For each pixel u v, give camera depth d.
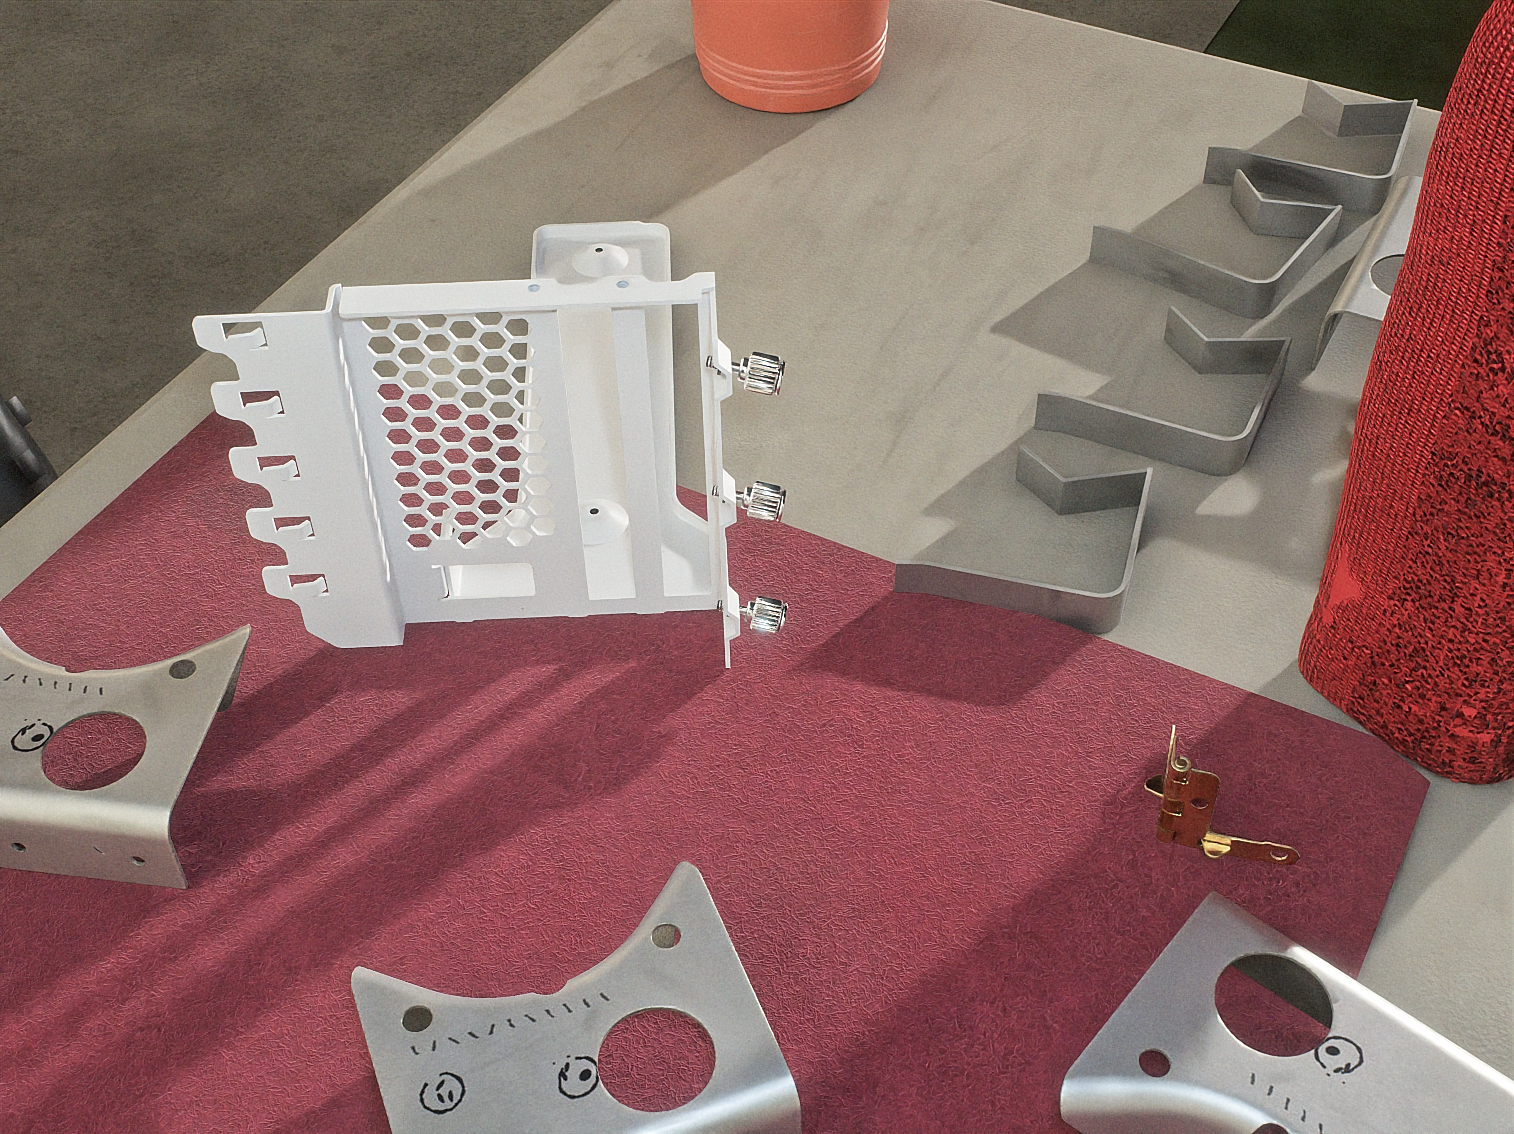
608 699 0.508
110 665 0.519
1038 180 0.678
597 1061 0.404
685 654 0.518
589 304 0.441
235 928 0.459
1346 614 0.485
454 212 0.670
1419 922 0.458
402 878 0.468
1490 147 0.387
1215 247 0.648
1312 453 0.575
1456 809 0.482
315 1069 0.432
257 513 0.482
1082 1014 0.439
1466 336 0.418
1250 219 0.654
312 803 0.485
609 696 0.508
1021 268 0.642
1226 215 0.661
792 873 0.468
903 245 0.652
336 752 0.496
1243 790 0.483
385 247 0.656
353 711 0.506
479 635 0.525
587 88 0.725
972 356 0.610
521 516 0.555
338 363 0.451
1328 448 0.577
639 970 0.419
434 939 0.456
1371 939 0.452
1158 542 0.550
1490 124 0.384
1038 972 0.447
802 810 0.481
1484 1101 0.396
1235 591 0.536
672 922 0.428
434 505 0.561
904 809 0.481
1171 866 0.467
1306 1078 0.399
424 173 0.687
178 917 0.461
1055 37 0.746
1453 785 0.487
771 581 0.537
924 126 0.703
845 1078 0.428
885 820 0.478
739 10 0.680
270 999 0.445
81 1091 0.429
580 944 0.454
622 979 0.417
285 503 0.480
